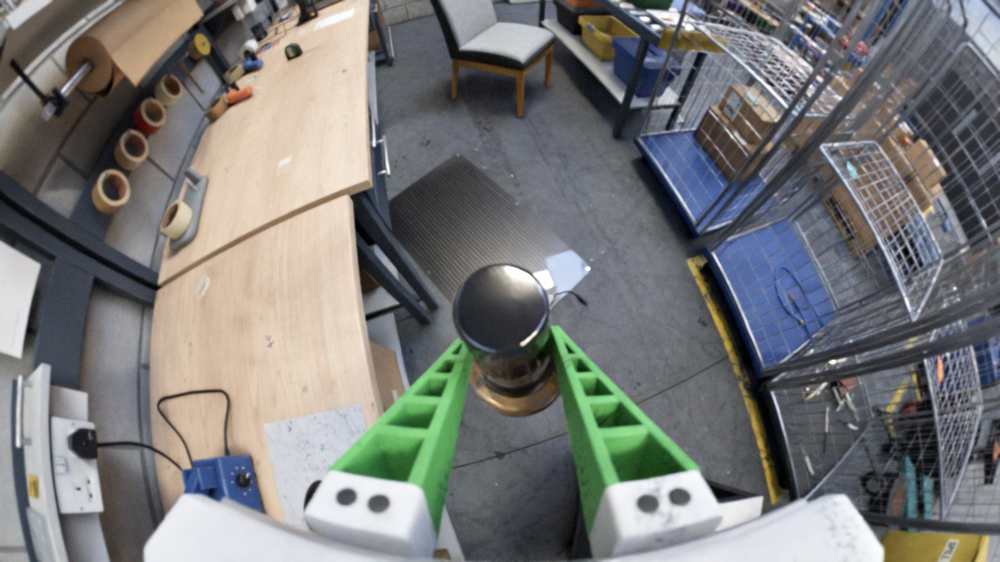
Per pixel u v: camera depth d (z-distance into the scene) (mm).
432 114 1939
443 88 2056
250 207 596
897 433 949
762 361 1094
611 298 1430
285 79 826
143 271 486
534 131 1838
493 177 1703
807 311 1182
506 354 80
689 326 1365
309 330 482
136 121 408
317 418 427
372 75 1892
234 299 508
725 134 1353
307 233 556
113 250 382
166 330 484
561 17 1921
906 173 844
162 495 335
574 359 110
